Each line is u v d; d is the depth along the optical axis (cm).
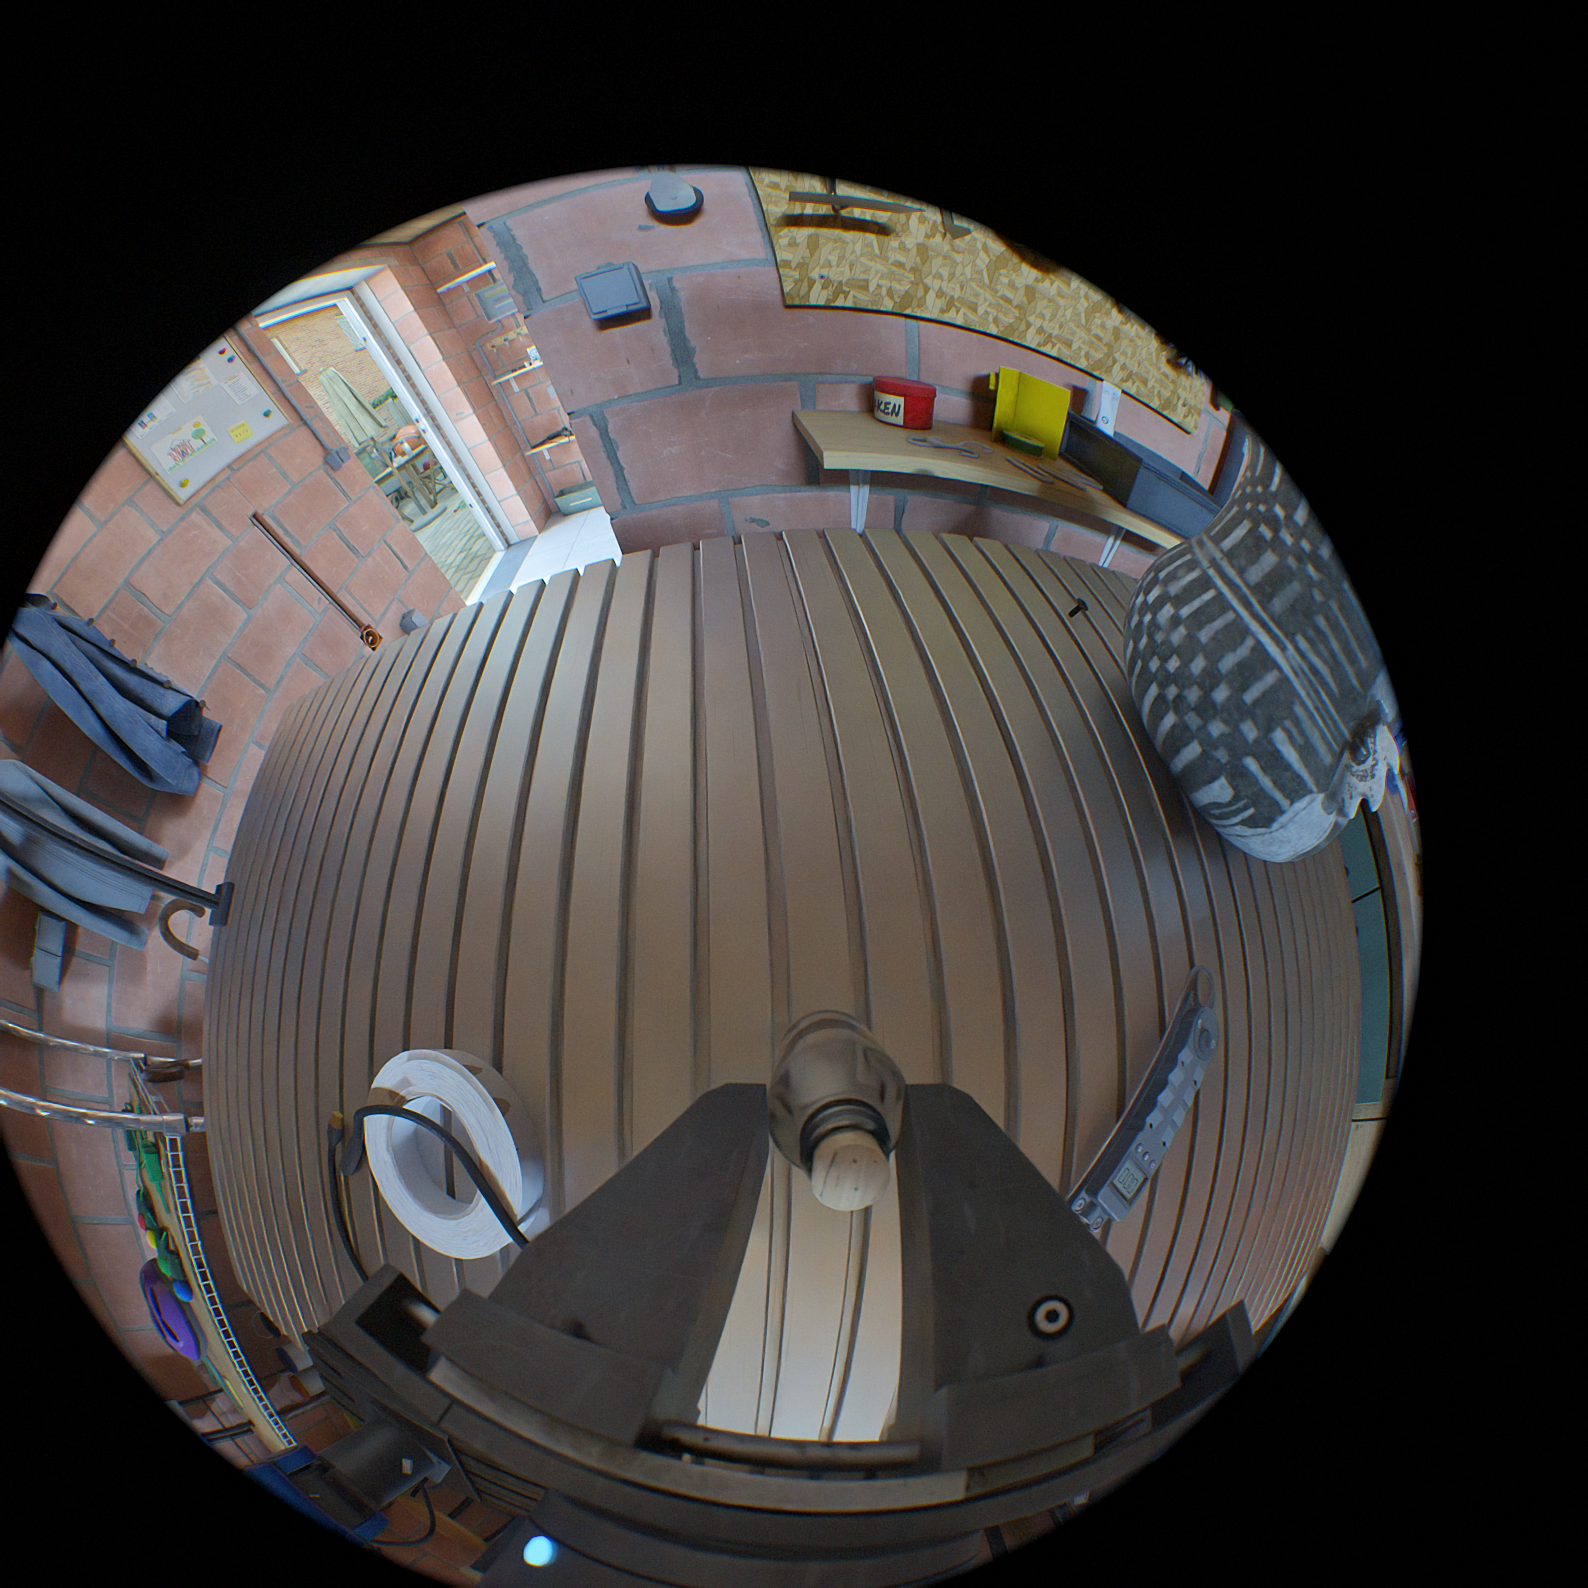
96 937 27.7
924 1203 5.6
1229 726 9.5
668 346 24.8
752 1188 8.2
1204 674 9.9
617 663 30.1
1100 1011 16.7
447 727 32.5
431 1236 18.1
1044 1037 17.3
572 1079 21.9
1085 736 21.0
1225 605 6.6
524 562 182.5
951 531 48.8
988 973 19.1
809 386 29.8
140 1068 34.2
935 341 16.6
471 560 203.6
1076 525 36.8
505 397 114.3
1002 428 24.1
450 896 27.1
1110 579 24.2
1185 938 16.4
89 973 24.9
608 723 28.4
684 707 27.4
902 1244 6.6
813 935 21.6
